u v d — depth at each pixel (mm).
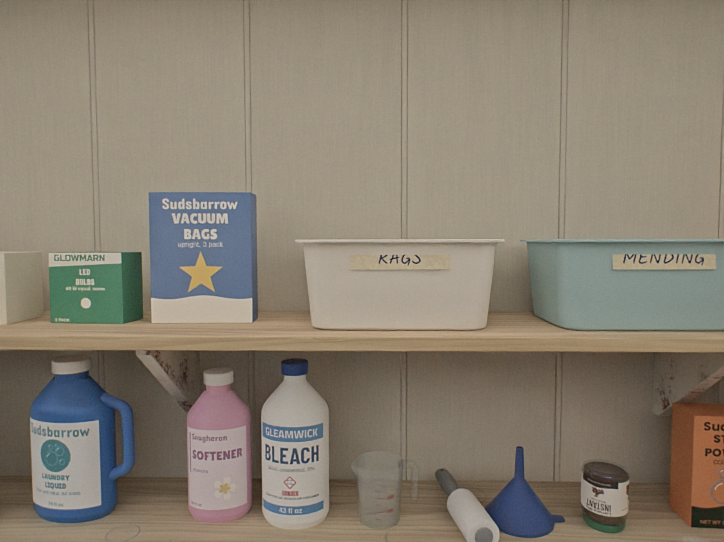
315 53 972
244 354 1007
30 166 999
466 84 968
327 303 769
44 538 811
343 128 978
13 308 852
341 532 827
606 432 996
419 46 966
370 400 1005
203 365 1010
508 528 821
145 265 1003
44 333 756
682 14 950
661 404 958
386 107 974
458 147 974
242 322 850
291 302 999
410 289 762
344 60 972
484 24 961
